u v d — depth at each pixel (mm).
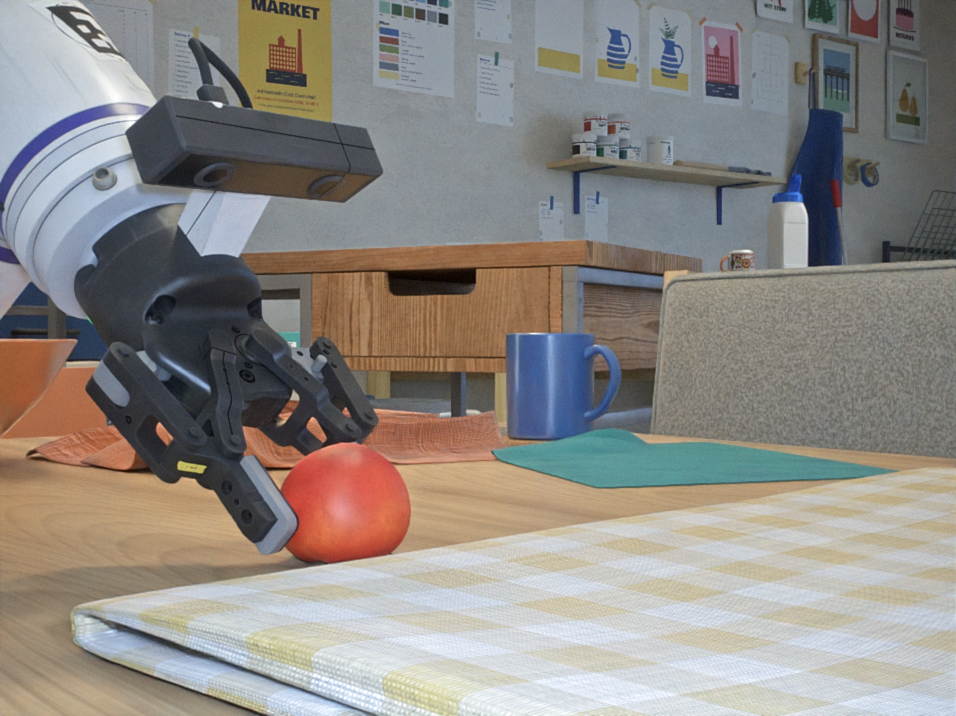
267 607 369
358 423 613
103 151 594
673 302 1405
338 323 2008
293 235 3676
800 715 277
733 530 554
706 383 1348
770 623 391
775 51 4945
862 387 1200
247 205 587
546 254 1841
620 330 2022
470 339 1898
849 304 1222
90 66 627
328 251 2020
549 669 306
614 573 461
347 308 2000
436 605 390
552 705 271
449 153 4008
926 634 378
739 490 822
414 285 2271
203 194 581
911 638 373
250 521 531
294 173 576
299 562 559
